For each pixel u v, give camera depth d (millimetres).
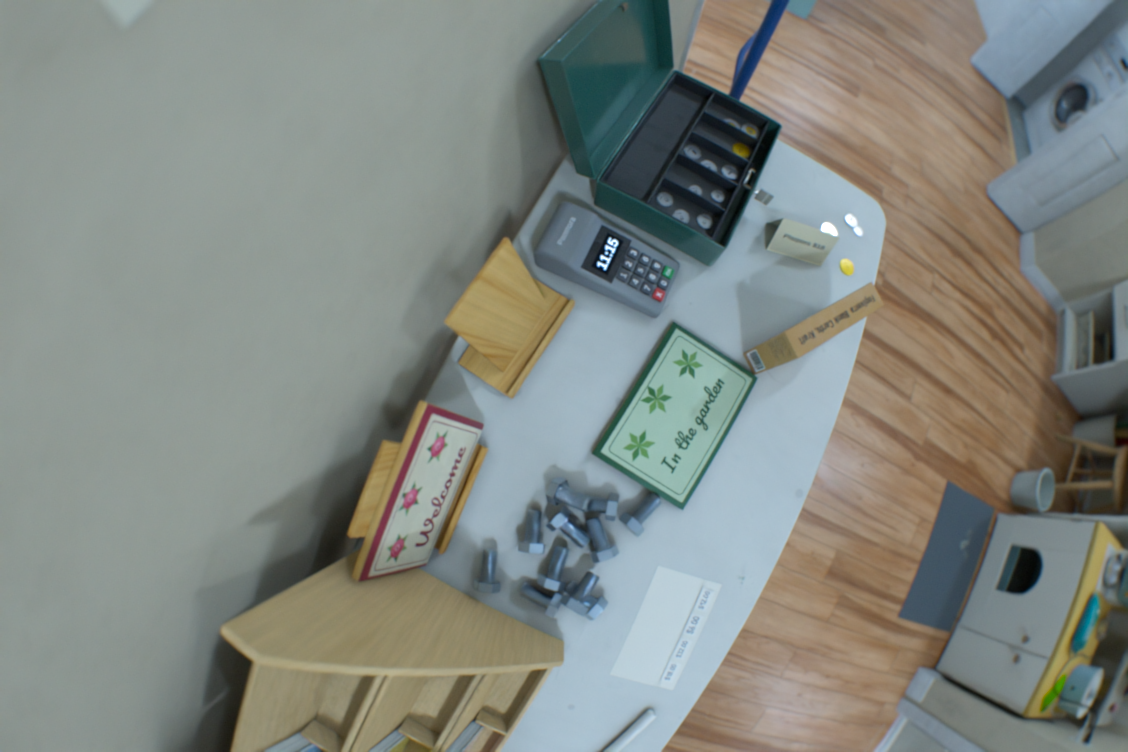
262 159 177
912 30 1614
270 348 257
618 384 539
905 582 1185
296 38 149
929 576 1180
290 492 353
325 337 316
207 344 198
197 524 234
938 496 1229
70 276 98
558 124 560
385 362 440
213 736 294
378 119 246
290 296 255
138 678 177
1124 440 918
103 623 145
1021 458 1244
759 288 558
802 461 525
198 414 209
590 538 497
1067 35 801
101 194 99
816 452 527
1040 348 1319
